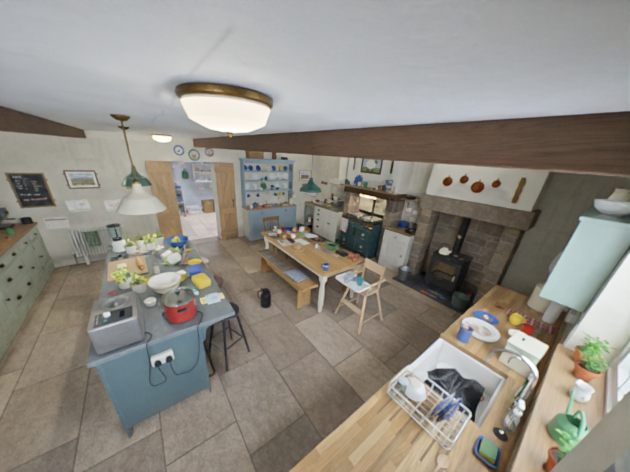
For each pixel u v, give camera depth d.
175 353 1.832
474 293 4.182
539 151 0.762
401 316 3.486
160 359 1.736
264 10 0.278
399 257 4.696
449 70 0.423
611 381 1.325
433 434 1.206
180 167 7.653
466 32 0.298
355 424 1.229
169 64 0.484
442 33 0.304
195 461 1.737
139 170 4.457
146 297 2.125
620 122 0.627
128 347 1.595
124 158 4.261
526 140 0.782
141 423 1.952
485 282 3.672
